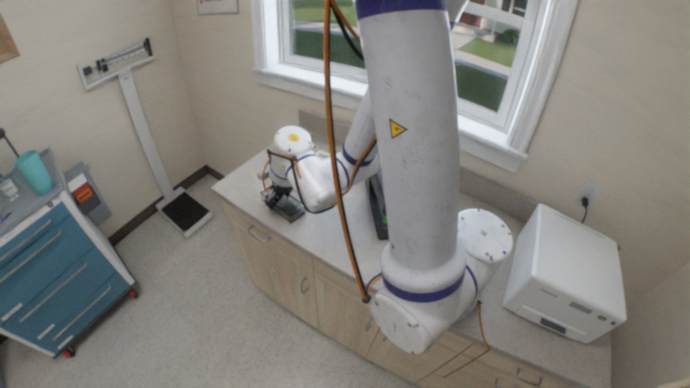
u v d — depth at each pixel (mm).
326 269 939
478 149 981
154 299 1554
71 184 1038
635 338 710
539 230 709
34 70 915
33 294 850
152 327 1406
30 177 774
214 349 1377
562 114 726
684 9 339
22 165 727
